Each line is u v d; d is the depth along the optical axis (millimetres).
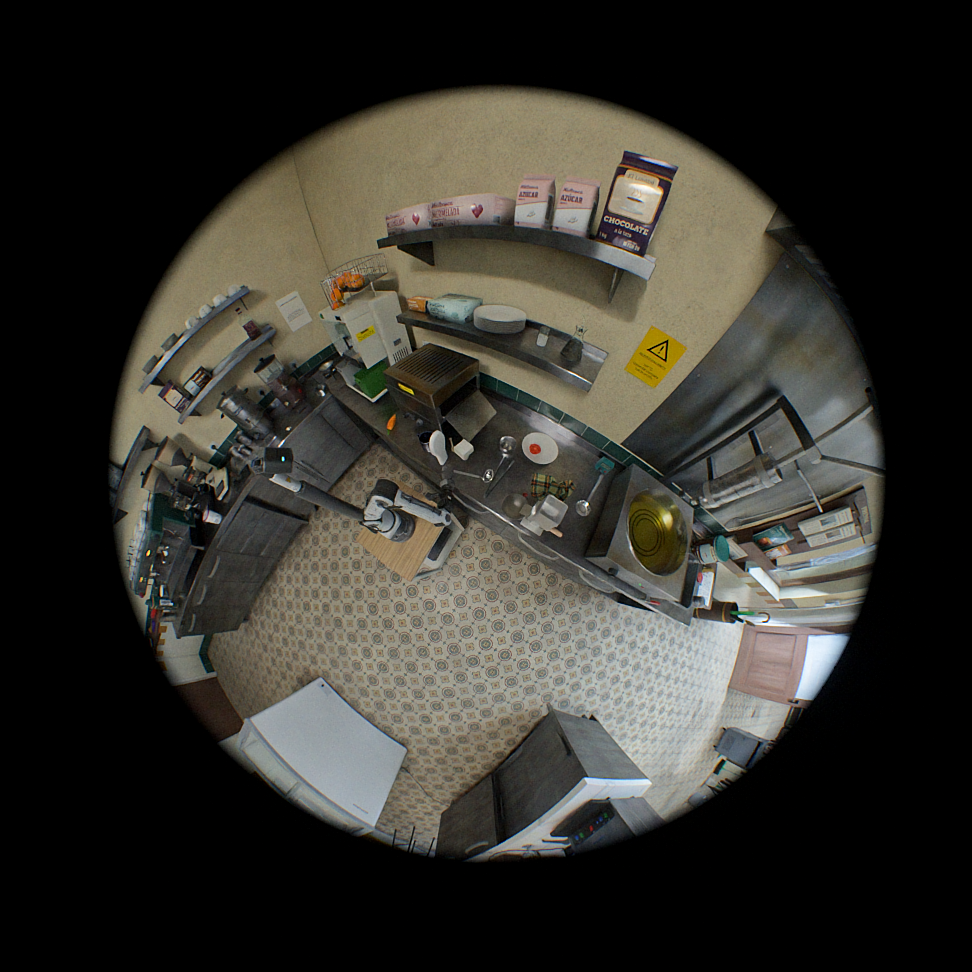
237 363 610
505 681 1092
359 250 594
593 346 584
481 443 1003
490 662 1168
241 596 778
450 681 1062
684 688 887
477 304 617
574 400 856
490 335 600
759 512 481
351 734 523
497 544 1624
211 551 516
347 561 1416
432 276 648
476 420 947
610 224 193
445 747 724
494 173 203
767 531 456
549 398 939
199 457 542
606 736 598
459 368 777
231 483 734
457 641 1233
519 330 599
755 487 283
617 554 599
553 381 842
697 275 217
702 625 1218
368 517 577
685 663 1038
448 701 970
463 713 924
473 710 945
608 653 1196
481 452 978
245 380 729
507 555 1587
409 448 961
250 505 819
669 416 593
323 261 700
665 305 340
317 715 494
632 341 495
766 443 336
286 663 809
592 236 287
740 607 995
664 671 1038
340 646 1054
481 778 550
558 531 750
